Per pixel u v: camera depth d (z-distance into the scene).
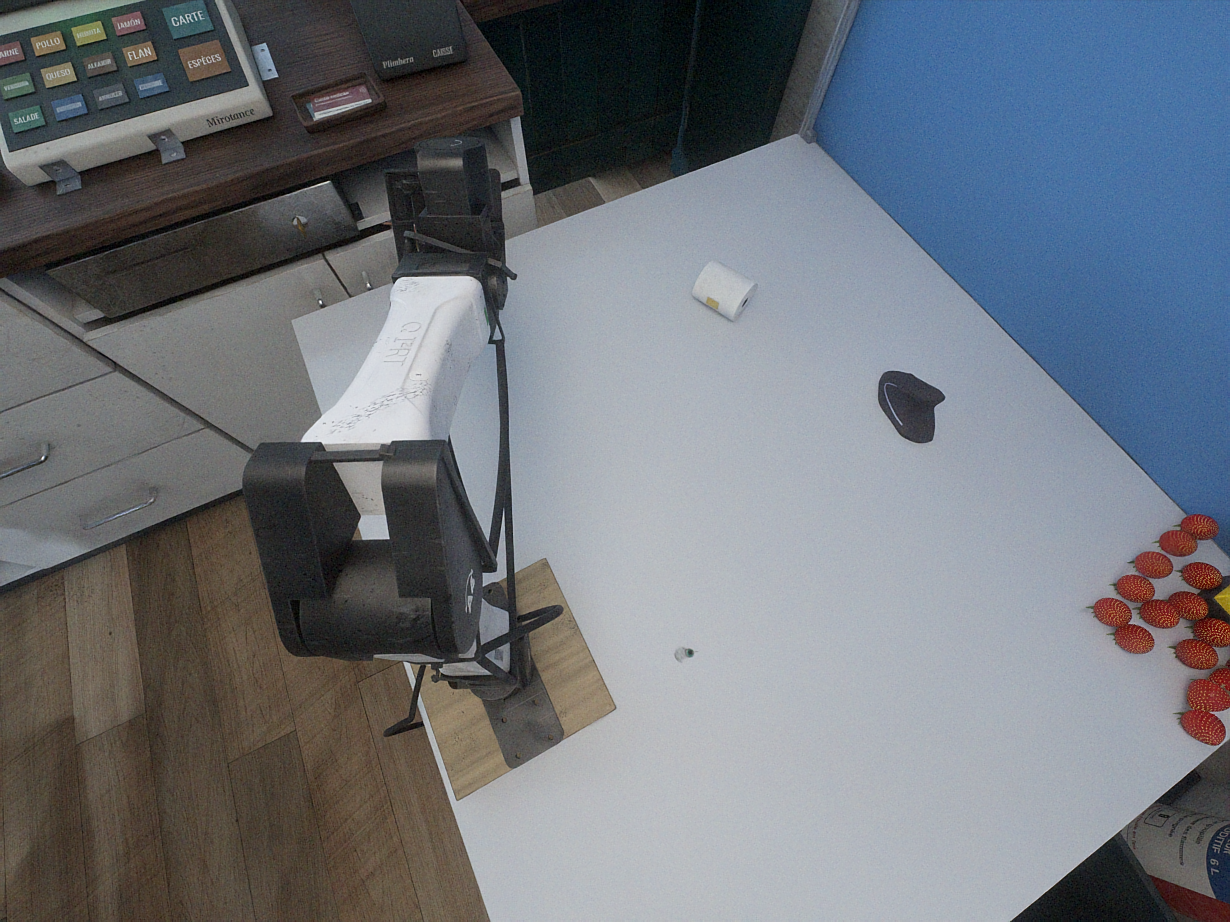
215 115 0.734
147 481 1.164
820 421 0.777
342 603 0.257
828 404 0.789
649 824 0.570
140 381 0.954
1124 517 0.719
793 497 0.727
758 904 0.542
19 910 1.084
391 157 0.979
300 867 1.121
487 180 0.433
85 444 1.001
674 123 1.769
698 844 0.563
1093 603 0.671
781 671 0.635
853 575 0.684
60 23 0.728
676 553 0.694
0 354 0.787
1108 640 0.652
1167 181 0.596
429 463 0.237
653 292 0.875
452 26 0.775
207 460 1.197
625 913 0.538
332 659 1.294
